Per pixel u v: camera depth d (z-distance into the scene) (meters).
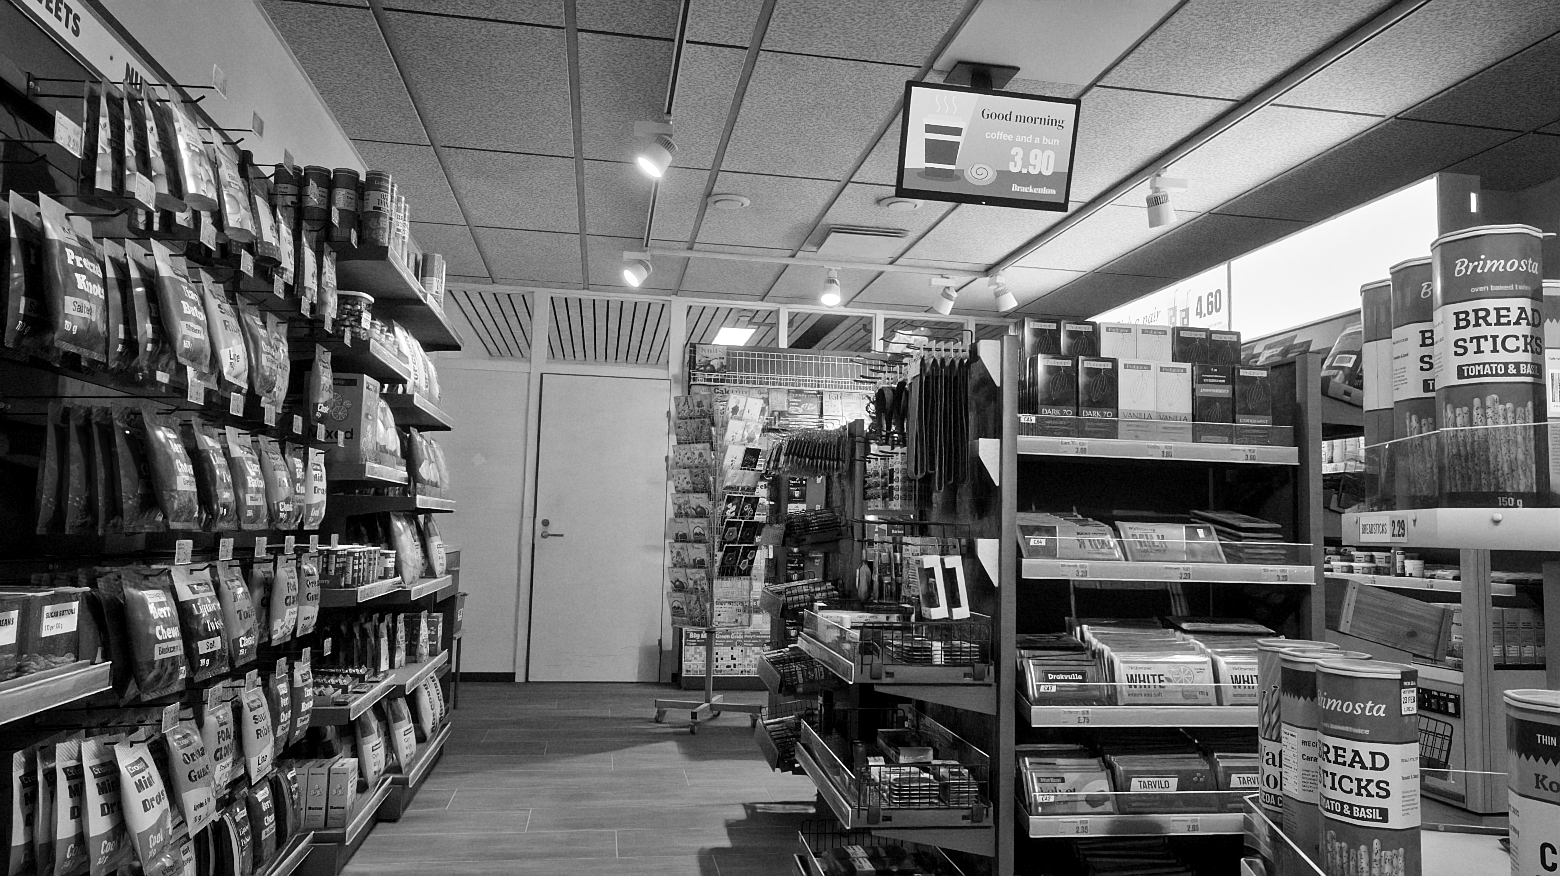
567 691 6.568
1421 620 2.208
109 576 1.818
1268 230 5.359
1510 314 0.839
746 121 4.117
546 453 7.032
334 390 3.123
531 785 4.199
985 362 2.110
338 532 4.416
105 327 1.681
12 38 1.895
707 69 3.656
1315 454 2.182
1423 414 0.934
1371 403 1.032
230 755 2.276
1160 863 2.200
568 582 6.988
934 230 5.525
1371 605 2.194
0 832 1.967
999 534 2.080
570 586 6.988
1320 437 2.187
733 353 7.294
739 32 3.379
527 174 4.817
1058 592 2.398
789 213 5.299
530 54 3.582
